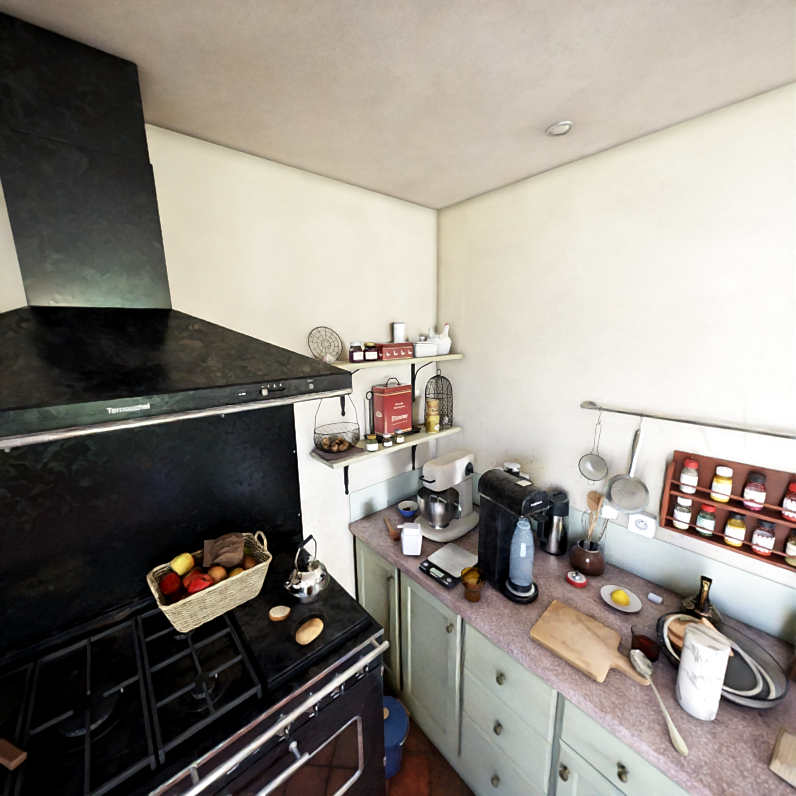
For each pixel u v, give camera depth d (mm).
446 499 1754
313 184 1409
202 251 1191
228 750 834
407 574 1440
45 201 747
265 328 1365
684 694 882
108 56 782
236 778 862
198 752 798
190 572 1180
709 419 1141
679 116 1058
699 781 747
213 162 1175
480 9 692
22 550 999
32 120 722
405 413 1771
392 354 1581
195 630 1134
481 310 1746
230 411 804
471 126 1093
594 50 800
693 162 1085
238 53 792
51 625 1064
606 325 1331
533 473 1652
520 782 1153
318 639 1048
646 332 1238
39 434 633
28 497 992
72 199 773
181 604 1029
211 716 843
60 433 623
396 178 1460
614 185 1250
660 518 1220
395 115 1030
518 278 1574
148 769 775
